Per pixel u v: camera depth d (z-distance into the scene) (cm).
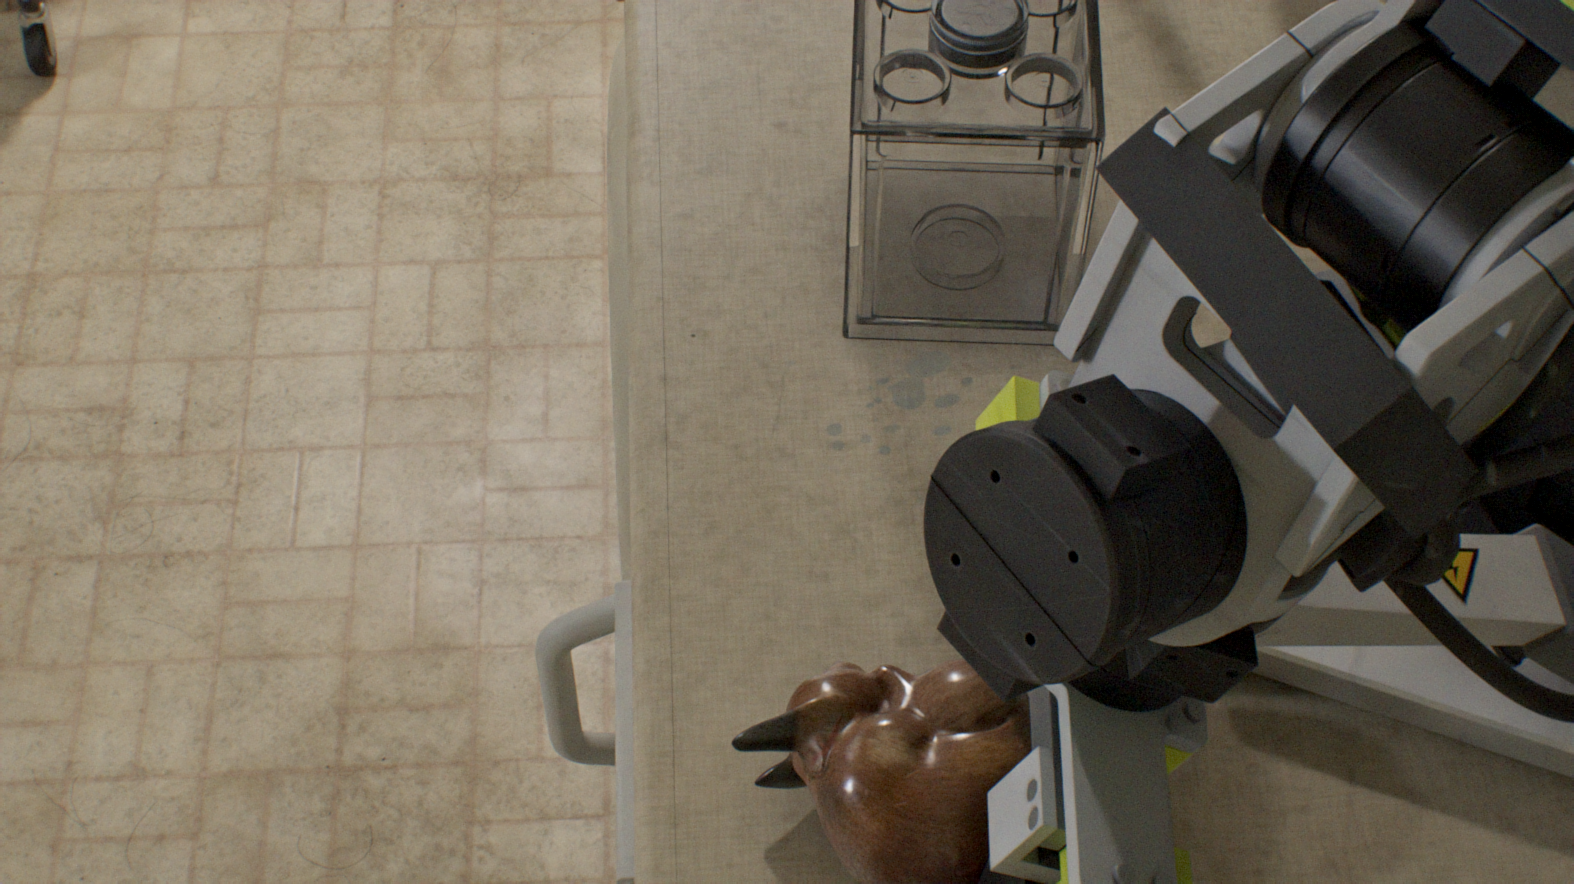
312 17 222.9
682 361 79.0
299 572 183.9
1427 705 69.2
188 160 211.3
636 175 84.4
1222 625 50.9
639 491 75.8
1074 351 51.8
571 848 169.2
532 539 185.8
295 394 194.8
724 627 72.5
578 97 216.3
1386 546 51.3
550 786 172.3
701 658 71.8
